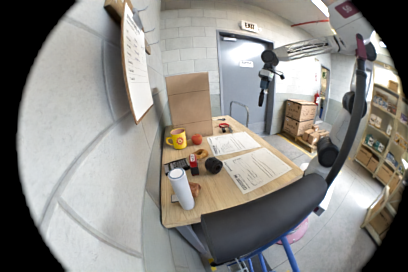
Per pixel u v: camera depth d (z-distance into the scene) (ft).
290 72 6.882
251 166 1.748
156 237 0.779
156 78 2.880
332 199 3.148
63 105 0.189
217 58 5.350
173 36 4.144
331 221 2.341
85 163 0.320
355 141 6.606
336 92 8.538
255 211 0.194
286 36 5.365
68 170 0.204
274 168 1.649
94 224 0.240
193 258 1.646
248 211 0.197
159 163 1.915
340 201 2.854
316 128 7.939
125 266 0.242
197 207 1.213
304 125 7.386
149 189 1.110
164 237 0.950
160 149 2.270
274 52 1.579
